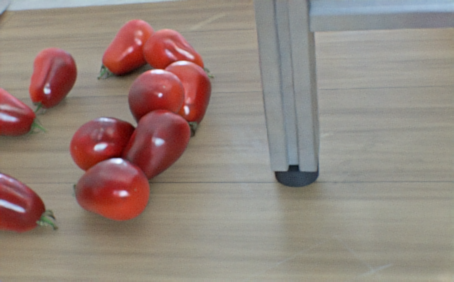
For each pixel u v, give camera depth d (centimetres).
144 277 61.4
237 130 79.8
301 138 65.9
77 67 99.0
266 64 61.8
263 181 71.0
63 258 64.9
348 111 80.2
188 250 63.7
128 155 71.1
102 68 94.5
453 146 72.0
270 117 65.1
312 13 58.2
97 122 72.8
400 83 84.1
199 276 60.7
